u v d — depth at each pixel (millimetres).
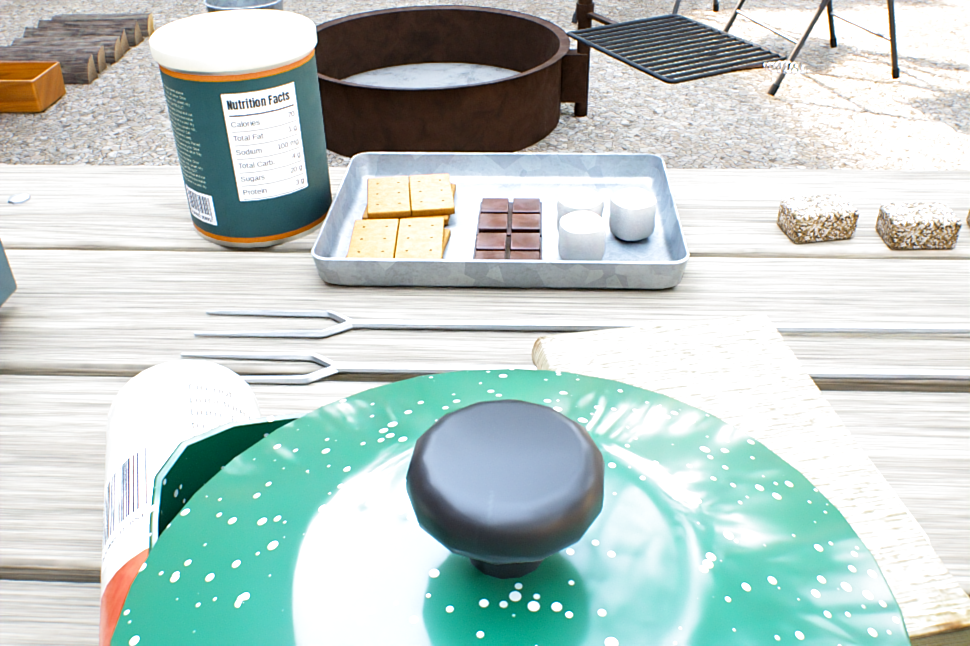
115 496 354
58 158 2680
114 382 513
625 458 153
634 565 133
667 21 2577
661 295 578
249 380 506
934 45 3420
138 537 326
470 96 2491
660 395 182
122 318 568
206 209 634
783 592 134
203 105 586
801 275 596
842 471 399
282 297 585
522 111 2603
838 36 3538
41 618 377
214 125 593
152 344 543
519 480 120
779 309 562
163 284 602
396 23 3132
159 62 585
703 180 720
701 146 2663
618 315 560
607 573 132
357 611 127
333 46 3021
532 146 2687
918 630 332
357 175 712
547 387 180
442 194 671
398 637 124
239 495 157
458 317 562
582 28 2725
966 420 471
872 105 2913
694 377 455
